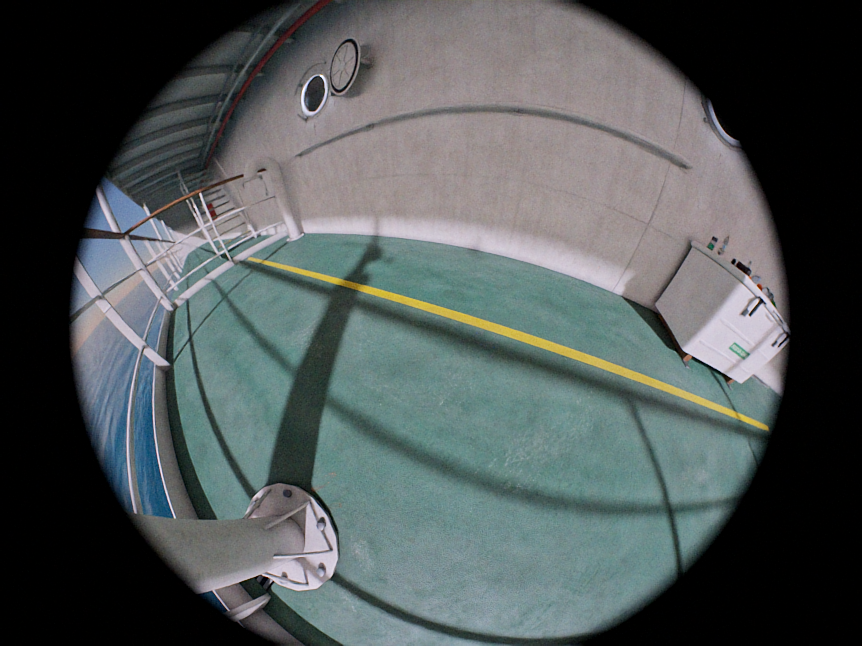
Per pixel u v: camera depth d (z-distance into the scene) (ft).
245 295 3.147
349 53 1.137
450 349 2.086
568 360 1.901
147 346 1.074
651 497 0.573
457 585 0.505
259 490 0.863
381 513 0.936
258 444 1.174
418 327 2.341
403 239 4.754
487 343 2.138
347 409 1.565
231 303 2.957
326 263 3.885
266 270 4.027
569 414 1.436
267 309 2.707
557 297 2.829
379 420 1.506
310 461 1.171
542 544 0.657
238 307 2.819
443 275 3.268
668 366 1.587
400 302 2.707
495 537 0.774
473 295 2.825
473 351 2.059
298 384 1.717
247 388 1.596
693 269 1.326
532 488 1.018
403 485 1.111
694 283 1.322
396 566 0.626
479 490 1.066
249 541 0.308
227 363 1.819
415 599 0.418
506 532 0.791
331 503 0.943
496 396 1.658
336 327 2.355
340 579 0.478
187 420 1.071
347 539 0.746
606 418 1.321
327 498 0.968
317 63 1.412
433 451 1.316
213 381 1.573
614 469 0.936
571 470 1.054
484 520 0.886
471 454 1.286
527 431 1.382
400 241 4.641
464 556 0.685
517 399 1.618
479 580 0.522
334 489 1.032
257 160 3.197
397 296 2.817
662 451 0.842
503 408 1.565
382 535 0.807
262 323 2.437
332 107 2.508
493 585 0.473
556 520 0.777
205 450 0.926
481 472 1.171
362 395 1.679
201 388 1.452
